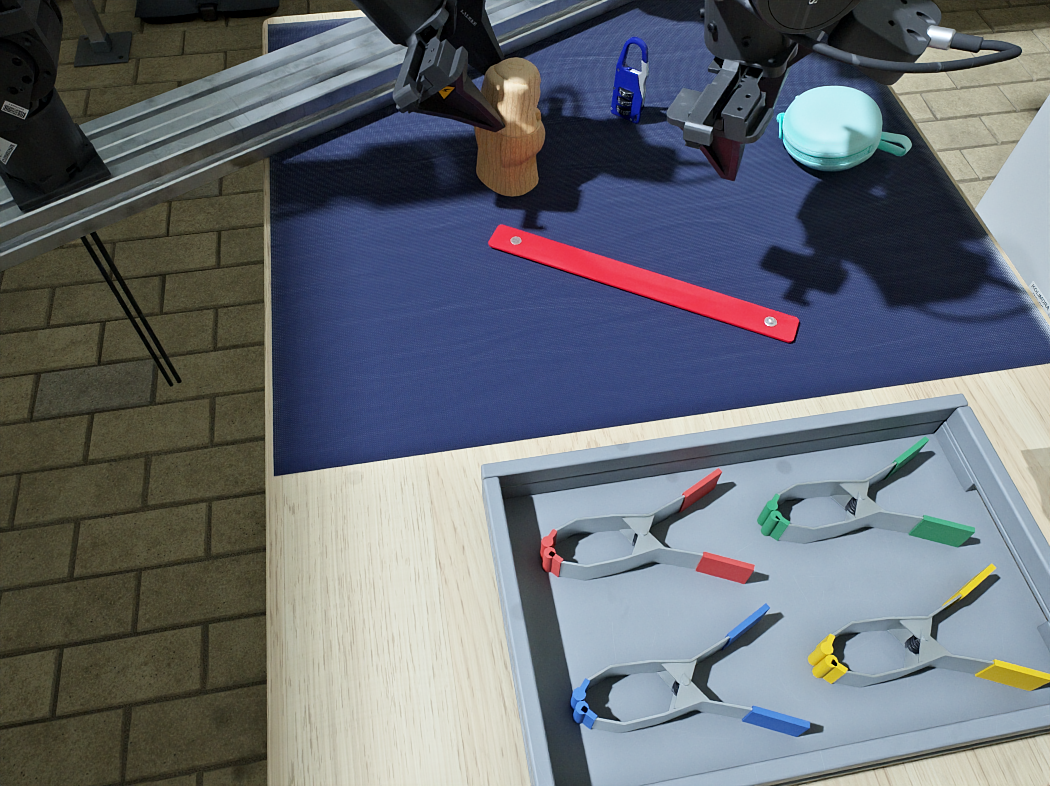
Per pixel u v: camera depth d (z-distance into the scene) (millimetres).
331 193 695
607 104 770
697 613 485
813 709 456
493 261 657
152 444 1355
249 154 704
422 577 510
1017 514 488
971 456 522
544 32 818
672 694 459
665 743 444
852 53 459
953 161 1791
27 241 636
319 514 532
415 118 753
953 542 508
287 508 534
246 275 1564
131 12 2031
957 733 418
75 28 1988
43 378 1422
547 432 569
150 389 1414
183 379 1428
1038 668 471
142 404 1402
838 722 452
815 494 525
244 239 1615
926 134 1841
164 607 1204
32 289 1538
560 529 490
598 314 629
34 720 1118
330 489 542
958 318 634
